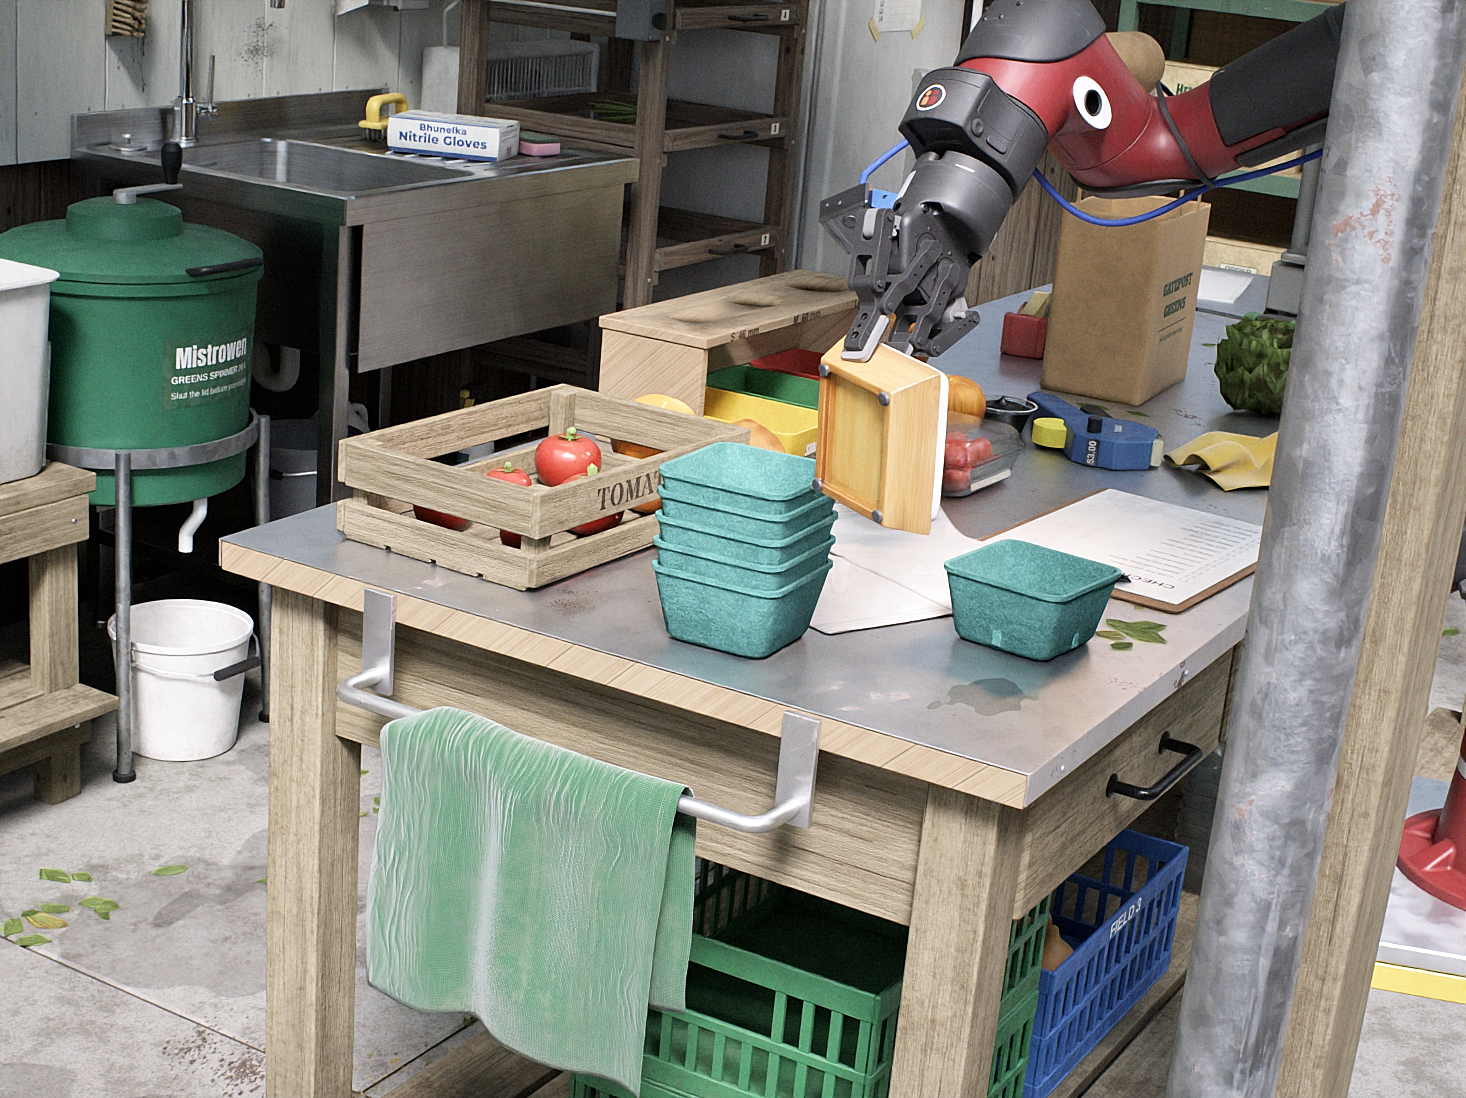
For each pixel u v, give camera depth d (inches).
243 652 140.42
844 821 68.24
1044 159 218.55
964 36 219.66
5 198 151.04
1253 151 64.77
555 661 69.97
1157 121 65.88
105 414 130.97
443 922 71.04
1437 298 44.91
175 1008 111.71
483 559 74.02
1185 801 125.73
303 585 74.72
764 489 71.43
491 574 73.98
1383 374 43.13
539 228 158.06
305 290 144.89
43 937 117.17
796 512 67.44
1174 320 108.42
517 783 67.84
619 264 174.99
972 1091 68.46
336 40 170.98
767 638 68.64
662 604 69.81
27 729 124.90
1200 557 82.74
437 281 149.43
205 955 117.08
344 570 74.02
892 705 66.43
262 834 131.40
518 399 83.87
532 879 68.70
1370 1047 117.59
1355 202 42.20
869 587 76.50
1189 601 77.79
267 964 81.83
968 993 66.48
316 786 78.33
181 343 131.15
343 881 80.88
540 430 214.00
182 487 134.57
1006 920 67.33
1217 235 198.03
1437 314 44.99
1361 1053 116.91
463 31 175.11
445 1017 113.17
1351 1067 53.26
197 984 114.13
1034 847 67.33
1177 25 204.27
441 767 69.43
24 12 144.27
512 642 70.67
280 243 144.89
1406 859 67.10
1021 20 62.82
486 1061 93.47
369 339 144.72
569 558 74.36
